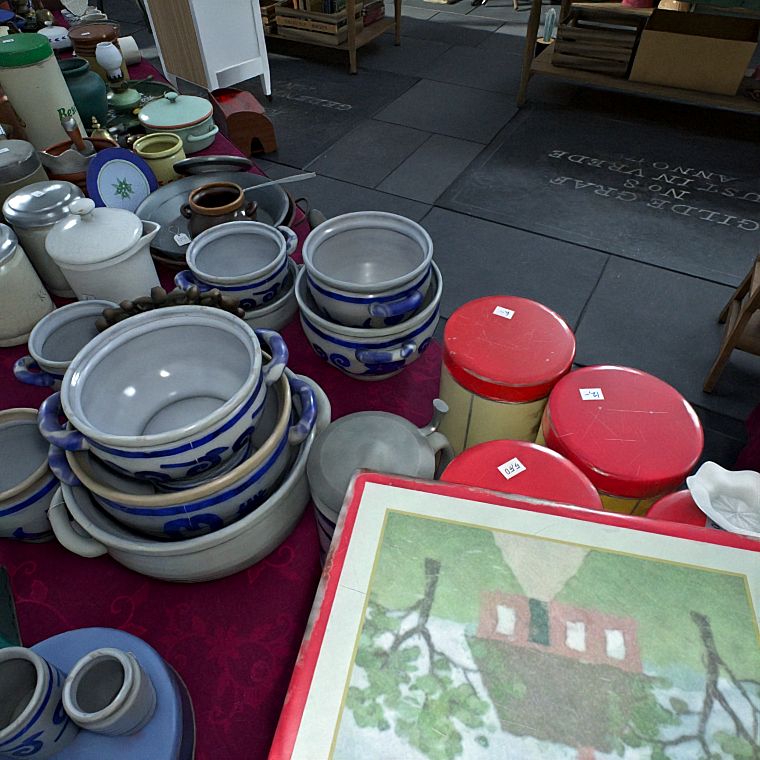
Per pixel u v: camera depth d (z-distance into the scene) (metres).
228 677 0.527
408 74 3.563
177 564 0.486
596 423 0.456
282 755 0.249
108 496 0.450
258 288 0.736
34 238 0.821
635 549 0.312
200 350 0.565
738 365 1.820
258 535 0.503
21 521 0.554
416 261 0.740
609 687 0.266
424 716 0.259
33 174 0.879
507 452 0.439
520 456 0.436
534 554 0.311
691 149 2.821
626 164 2.728
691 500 0.408
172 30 2.905
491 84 3.431
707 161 2.735
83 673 0.413
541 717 0.258
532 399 0.504
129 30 4.253
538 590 0.297
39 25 1.747
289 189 2.620
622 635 0.282
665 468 0.427
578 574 0.303
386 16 4.383
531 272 2.167
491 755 0.248
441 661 0.274
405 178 2.673
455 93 3.346
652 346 1.885
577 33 2.939
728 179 2.616
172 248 0.986
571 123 3.045
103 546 0.502
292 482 0.501
